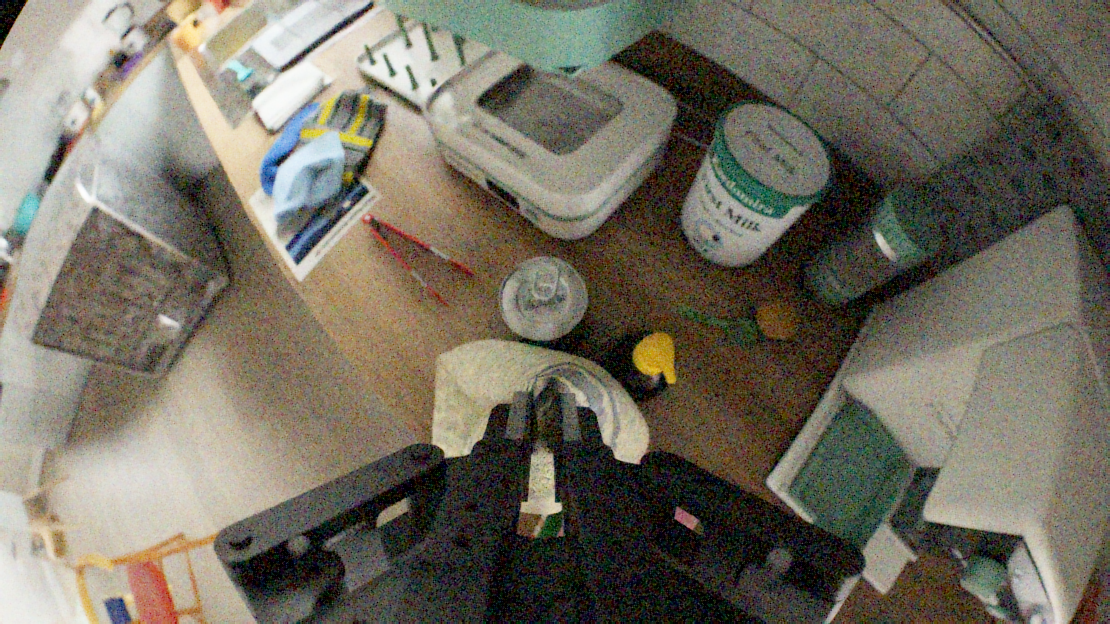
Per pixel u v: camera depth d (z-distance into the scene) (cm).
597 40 20.4
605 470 8.9
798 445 38.7
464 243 46.6
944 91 22.9
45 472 108.3
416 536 8.5
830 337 43.9
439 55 55.2
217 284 135.9
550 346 34.7
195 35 65.4
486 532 5.9
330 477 124.9
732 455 40.8
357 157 48.3
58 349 65.0
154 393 130.2
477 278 45.6
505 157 39.2
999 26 12.4
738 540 6.9
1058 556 7.2
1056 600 6.7
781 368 43.0
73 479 112.0
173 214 112.6
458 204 48.0
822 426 38.6
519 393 13.3
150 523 113.3
